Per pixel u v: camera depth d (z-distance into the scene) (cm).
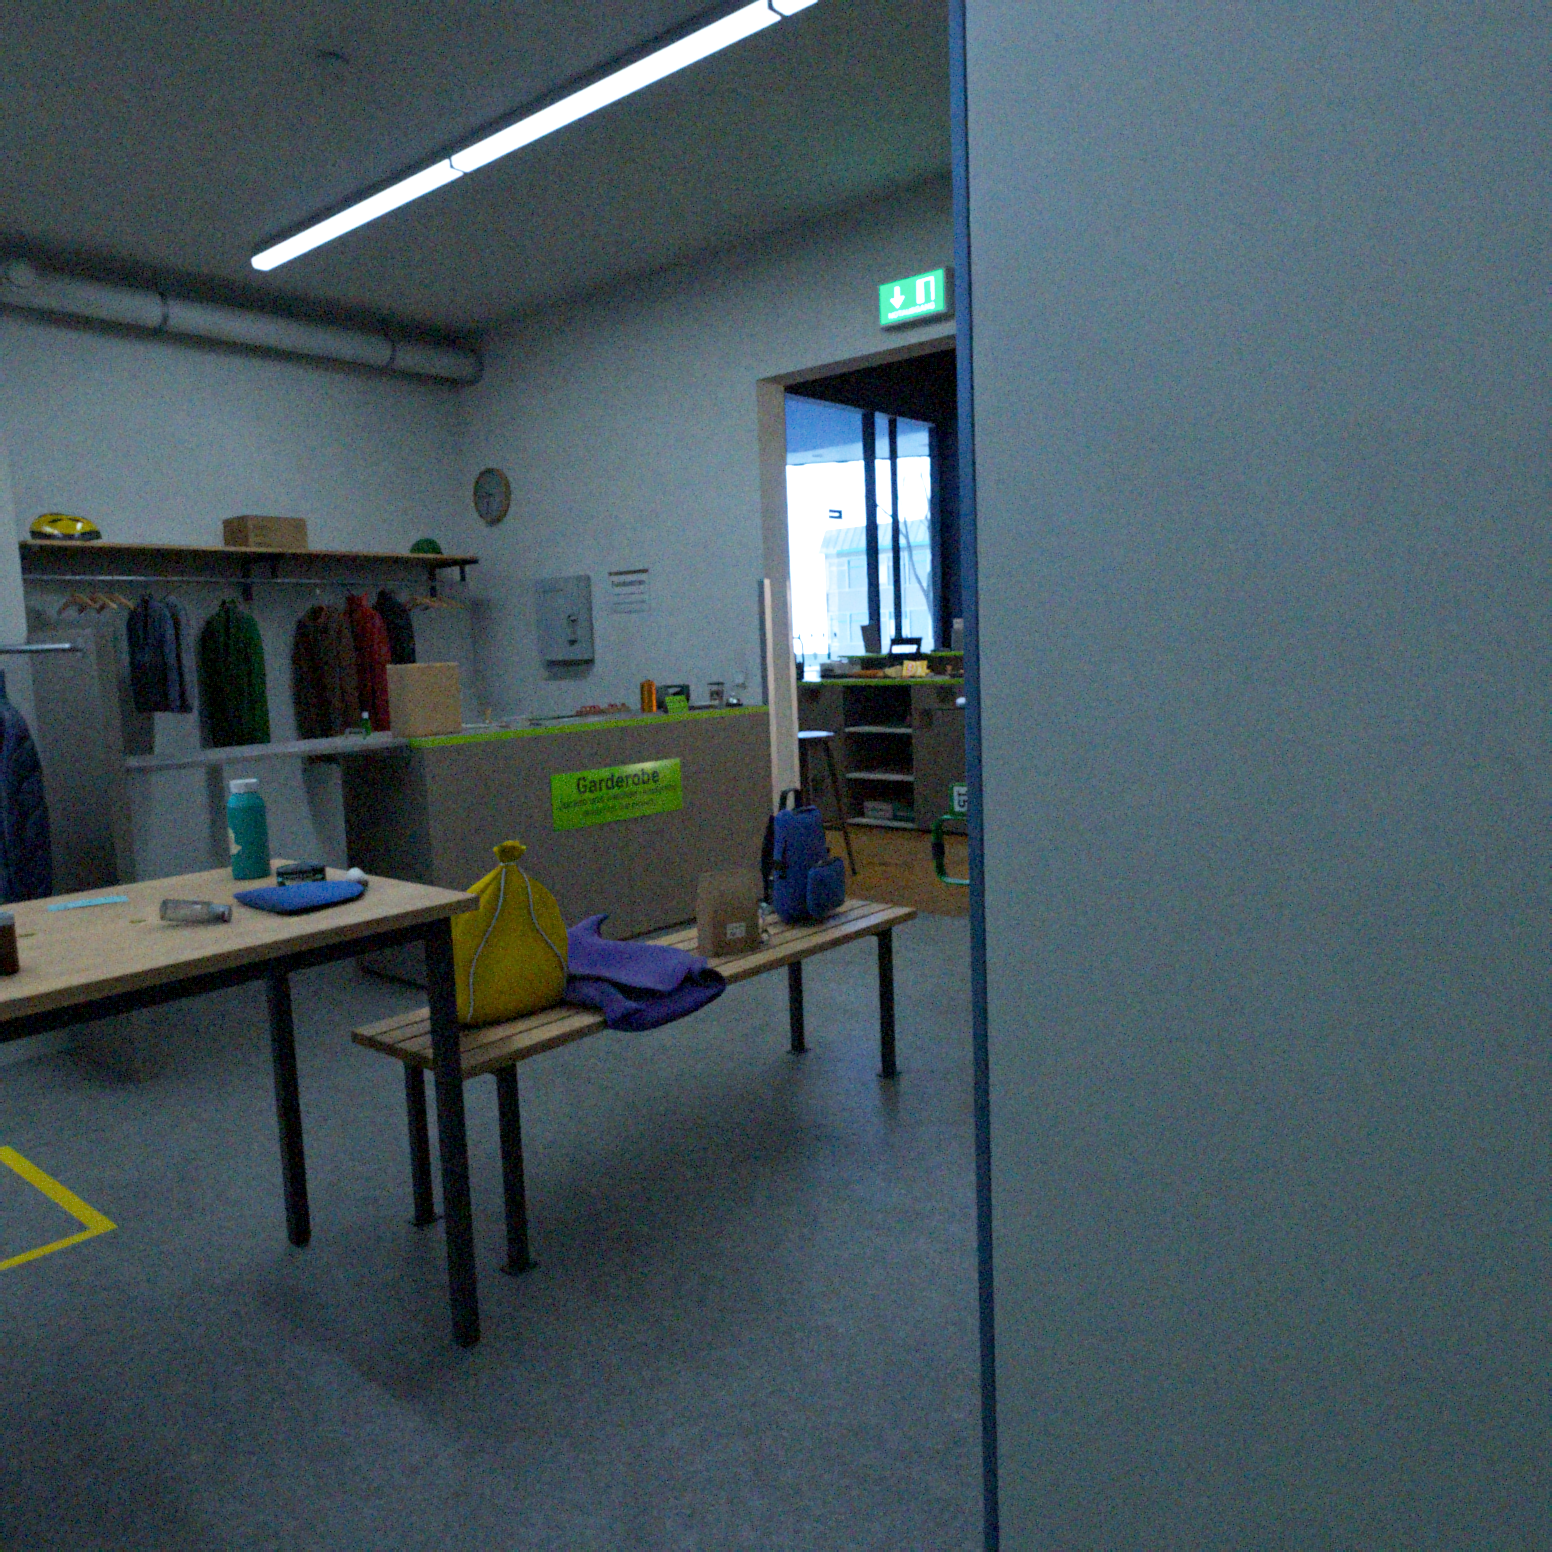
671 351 568.0
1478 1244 66.2
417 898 199.4
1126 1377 81.4
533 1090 326.4
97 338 536.4
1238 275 69.0
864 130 417.7
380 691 592.9
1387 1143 68.7
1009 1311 87.1
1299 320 67.2
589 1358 201.9
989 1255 88.0
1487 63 60.1
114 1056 354.4
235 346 583.7
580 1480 172.3
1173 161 70.8
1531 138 59.3
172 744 568.0
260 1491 172.6
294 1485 173.6
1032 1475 87.3
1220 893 73.6
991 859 84.0
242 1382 199.0
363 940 188.8
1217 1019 74.6
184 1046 375.8
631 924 490.2
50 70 353.9
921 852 664.6
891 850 674.5
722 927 287.2
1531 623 61.5
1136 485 74.3
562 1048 360.0
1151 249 72.2
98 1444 184.5
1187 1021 75.9
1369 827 67.6
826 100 393.3
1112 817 77.7
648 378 579.9
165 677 524.1
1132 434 74.1
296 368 607.8
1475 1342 66.8
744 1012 388.3
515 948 244.4
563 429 624.4
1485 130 60.5
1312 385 67.1
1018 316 78.3
